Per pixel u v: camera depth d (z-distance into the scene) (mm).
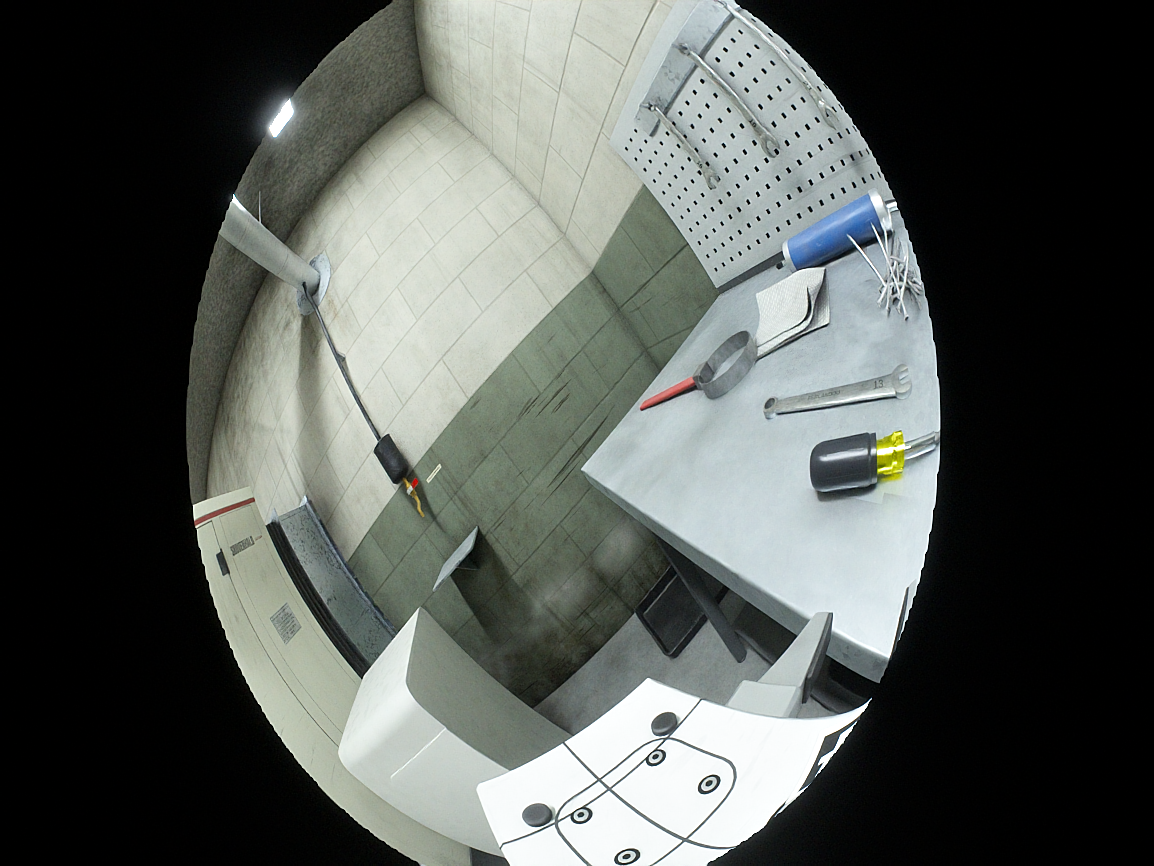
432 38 655
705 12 158
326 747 326
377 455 1086
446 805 327
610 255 1154
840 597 88
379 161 1139
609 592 1397
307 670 508
